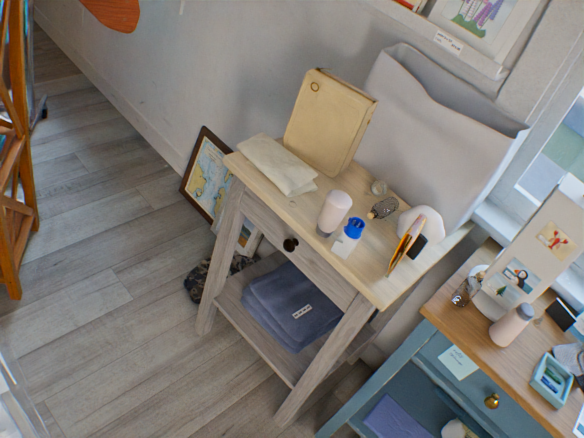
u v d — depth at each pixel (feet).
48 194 6.179
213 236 6.551
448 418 4.623
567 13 2.812
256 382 5.124
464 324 3.051
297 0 4.533
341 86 3.403
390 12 3.505
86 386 4.481
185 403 4.697
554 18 2.894
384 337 5.396
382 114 3.720
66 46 8.853
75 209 6.141
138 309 5.349
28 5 5.183
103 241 5.904
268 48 5.061
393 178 3.853
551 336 3.213
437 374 3.326
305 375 4.074
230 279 5.052
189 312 5.537
